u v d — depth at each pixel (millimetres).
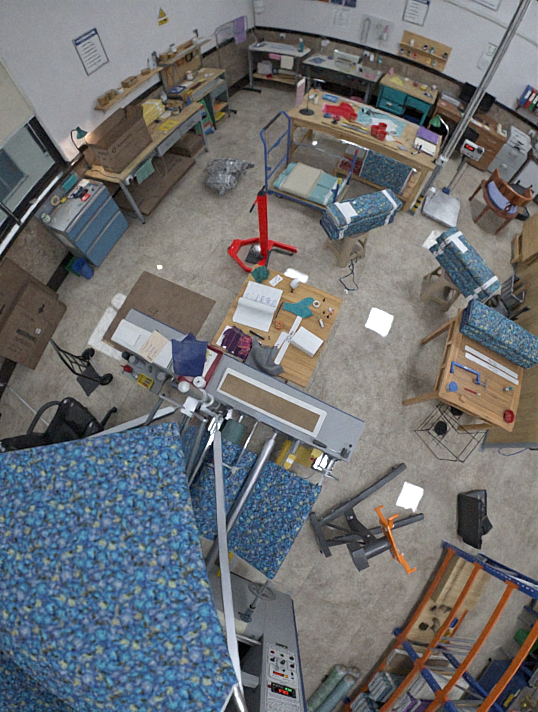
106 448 1202
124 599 789
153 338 2081
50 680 492
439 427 2437
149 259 3166
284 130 3702
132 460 1203
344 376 2848
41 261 2673
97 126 2356
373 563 2428
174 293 3053
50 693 716
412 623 2089
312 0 2454
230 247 3077
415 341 2927
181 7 1965
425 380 2833
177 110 2720
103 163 2428
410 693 1476
